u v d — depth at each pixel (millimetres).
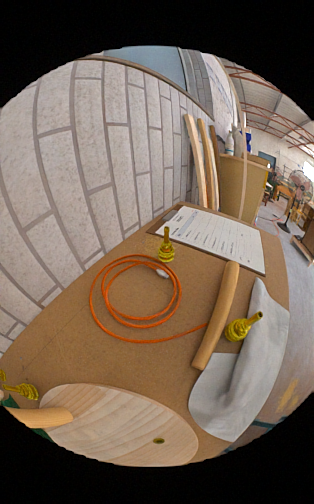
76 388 91
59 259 207
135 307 206
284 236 1567
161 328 178
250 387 69
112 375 126
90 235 250
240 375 92
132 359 145
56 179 144
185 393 103
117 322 187
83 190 195
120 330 178
